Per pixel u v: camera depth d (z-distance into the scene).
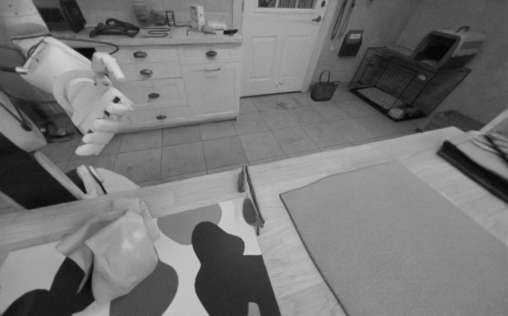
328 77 2.491
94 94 0.255
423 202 0.420
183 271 0.304
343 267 0.317
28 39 0.474
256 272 0.308
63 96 0.278
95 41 0.439
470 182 0.475
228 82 1.744
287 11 1.945
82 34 1.317
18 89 1.773
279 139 1.935
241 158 1.708
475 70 1.949
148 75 1.494
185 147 1.781
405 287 0.300
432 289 0.300
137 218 0.286
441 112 2.054
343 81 2.876
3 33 1.483
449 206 0.414
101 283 0.258
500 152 0.482
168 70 1.510
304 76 2.602
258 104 2.443
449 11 2.064
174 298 0.278
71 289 0.280
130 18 1.622
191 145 1.805
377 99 2.576
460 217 0.396
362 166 0.499
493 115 1.881
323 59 2.493
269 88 2.579
